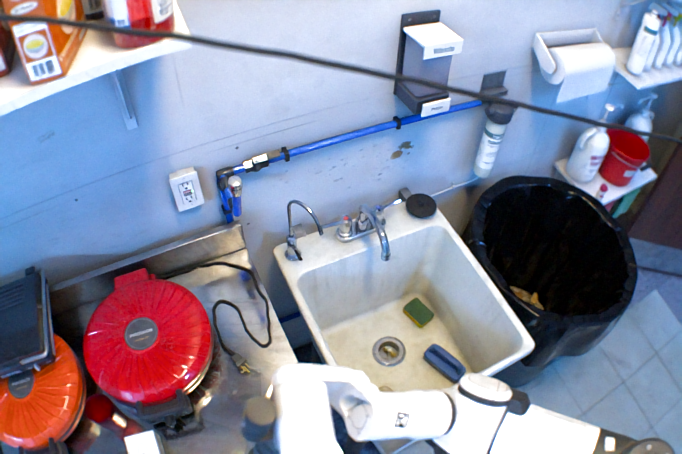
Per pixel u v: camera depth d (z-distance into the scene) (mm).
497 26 1186
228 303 1213
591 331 1338
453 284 1496
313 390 523
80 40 565
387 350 1564
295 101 1110
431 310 1661
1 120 769
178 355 1013
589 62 1260
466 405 600
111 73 833
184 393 1003
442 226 1464
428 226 1465
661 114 2097
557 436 556
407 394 600
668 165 1834
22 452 826
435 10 1062
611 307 1340
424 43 1007
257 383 1085
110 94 870
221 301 1216
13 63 555
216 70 951
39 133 842
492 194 1621
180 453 961
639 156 1783
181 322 1066
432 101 1159
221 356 1125
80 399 959
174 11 617
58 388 932
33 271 1033
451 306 1540
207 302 1218
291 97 1096
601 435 538
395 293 1649
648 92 1851
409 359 1553
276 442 518
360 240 1420
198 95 977
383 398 565
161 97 936
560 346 1409
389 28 1058
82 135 903
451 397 627
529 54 1325
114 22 515
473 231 1507
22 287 985
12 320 928
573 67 1239
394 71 1168
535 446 565
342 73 1105
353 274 1459
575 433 551
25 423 861
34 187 926
